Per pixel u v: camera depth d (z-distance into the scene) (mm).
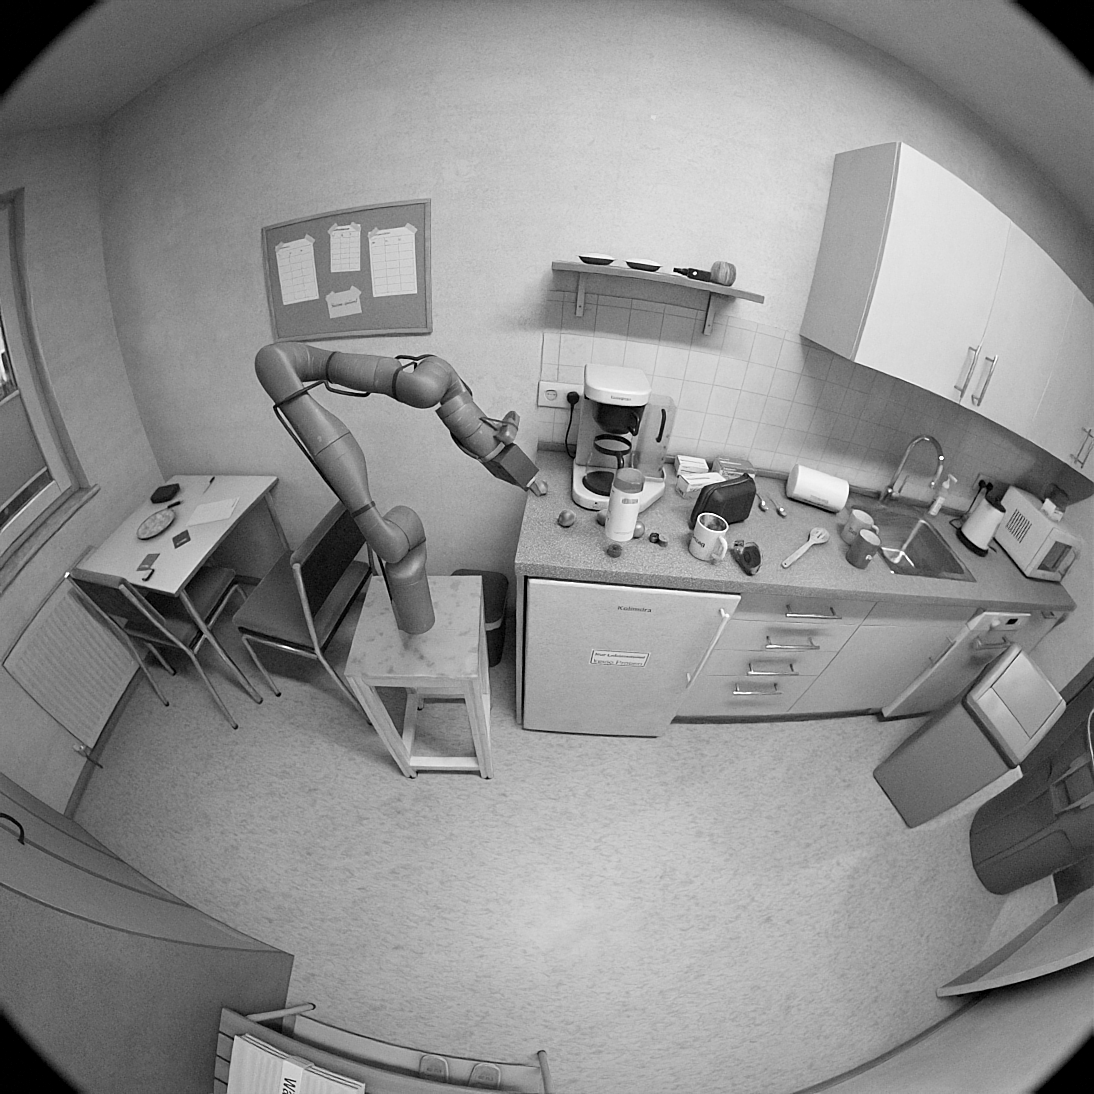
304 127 682
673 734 1572
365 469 756
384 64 578
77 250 626
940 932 750
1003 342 667
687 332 1120
